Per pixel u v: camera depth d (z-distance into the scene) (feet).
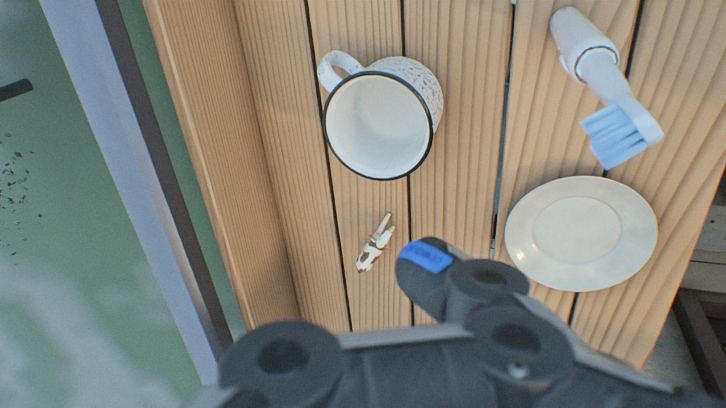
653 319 1.361
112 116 1.037
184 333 1.464
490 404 0.176
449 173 1.336
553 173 1.226
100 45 0.949
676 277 1.262
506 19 1.062
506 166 1.262
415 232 1.498
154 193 1.147
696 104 1.017
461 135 1.259
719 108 1.004
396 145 1.291
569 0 0.996
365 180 1.454
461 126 1.245
